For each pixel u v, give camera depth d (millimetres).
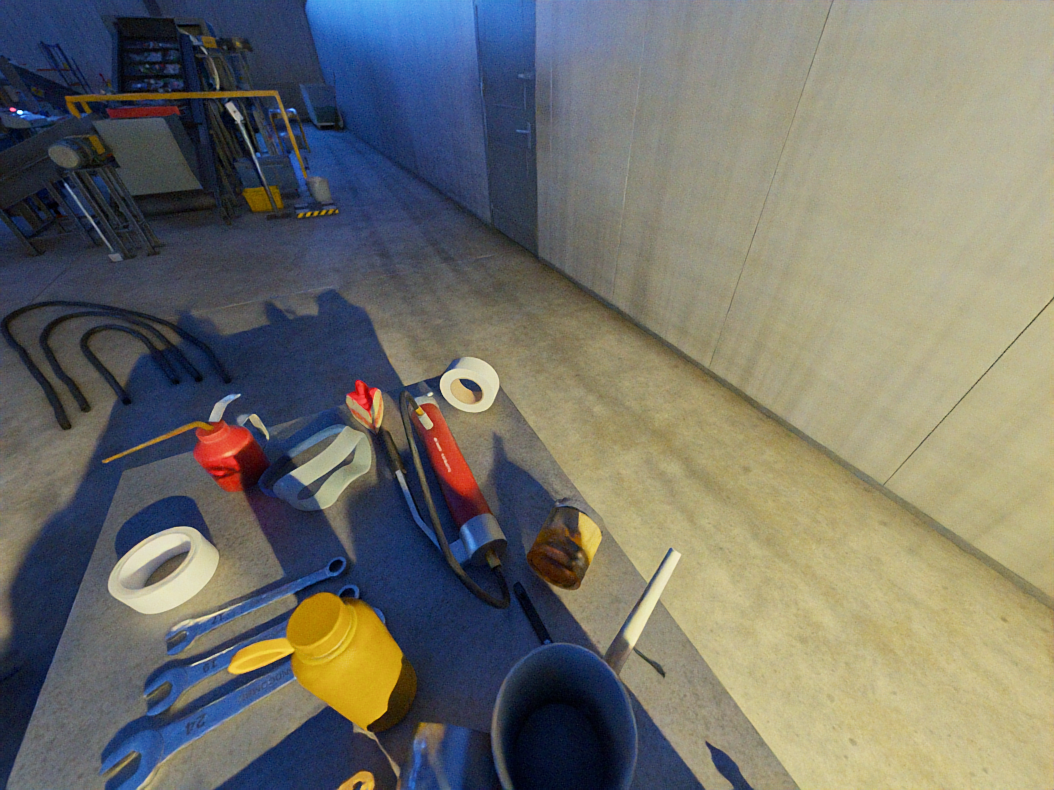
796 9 1393
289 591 523
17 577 1403
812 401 1787
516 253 3871
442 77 4456
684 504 1612
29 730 420
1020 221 1095
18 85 6683
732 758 398
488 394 768
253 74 13584
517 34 2924
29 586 1377
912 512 1562
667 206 2177
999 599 1313
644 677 451
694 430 1943
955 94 1128
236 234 4422
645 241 2412
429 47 4522
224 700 431
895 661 1178
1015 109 1044
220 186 4892
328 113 12535
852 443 1687
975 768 997
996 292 1177
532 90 2963
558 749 401
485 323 2794
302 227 4602
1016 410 1217
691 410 2058
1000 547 1354
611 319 2822
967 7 1062
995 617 1270
